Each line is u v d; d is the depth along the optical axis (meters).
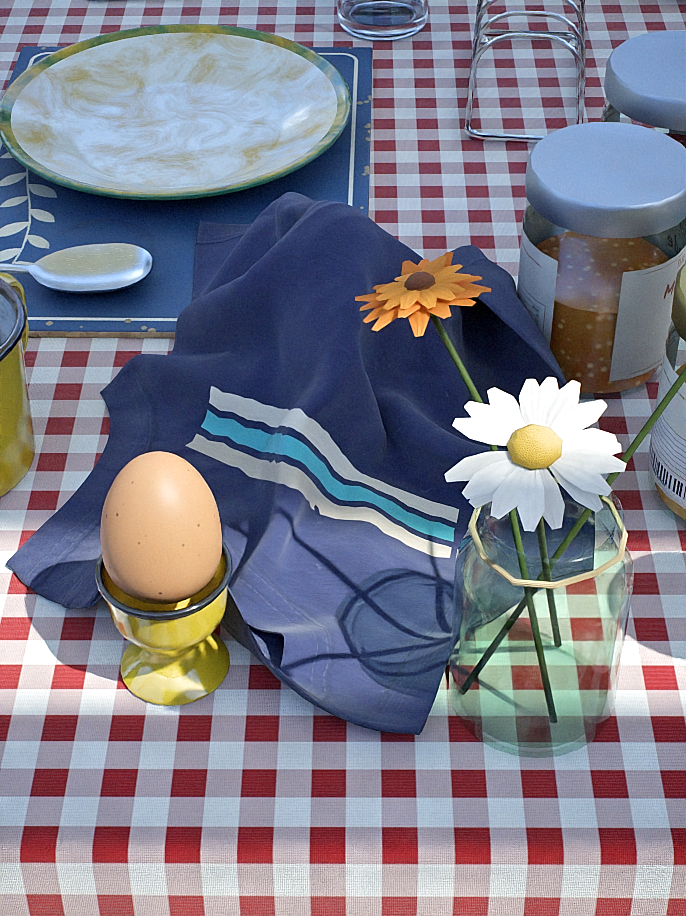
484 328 0.766
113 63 0.951
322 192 0.859
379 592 0.628
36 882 0.554
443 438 0.663
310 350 0.660
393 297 0.508
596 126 0.708
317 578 0.631
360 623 0.620
